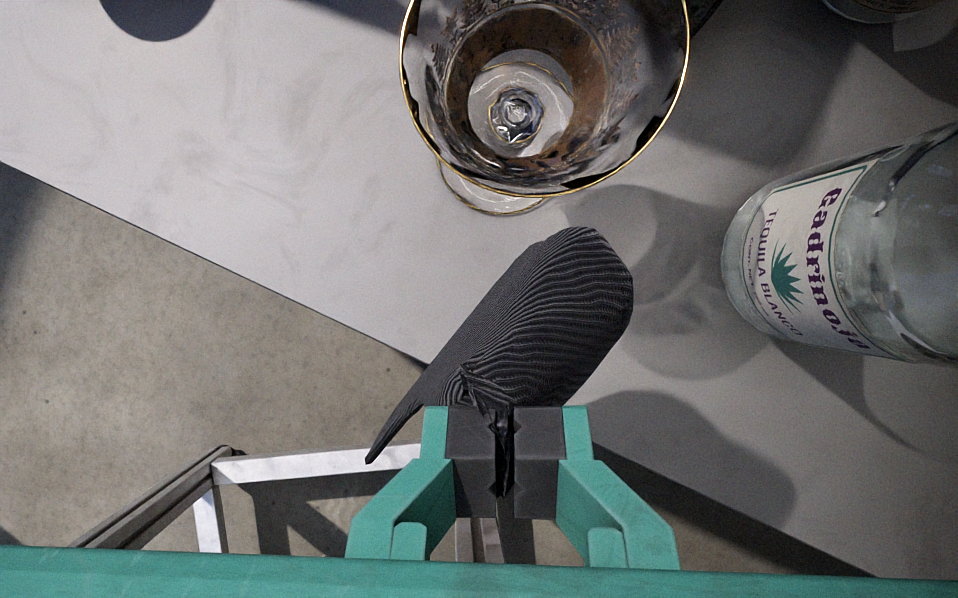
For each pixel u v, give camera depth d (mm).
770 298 338
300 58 411
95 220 1306
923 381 391
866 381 394
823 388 398
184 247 433
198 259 1291
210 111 421
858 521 404
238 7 411
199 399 1324
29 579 130
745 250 356
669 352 406
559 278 176
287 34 410
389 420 302
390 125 409
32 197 1315
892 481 399
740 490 410
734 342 400
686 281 400
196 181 427
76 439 1366
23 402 1370
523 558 1285
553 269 178
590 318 172
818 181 307
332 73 409
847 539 406
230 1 411
